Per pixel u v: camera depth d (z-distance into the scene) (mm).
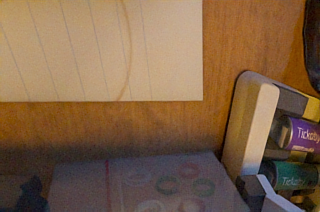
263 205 98
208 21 94
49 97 77
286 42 119
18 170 83
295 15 115
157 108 99
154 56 88
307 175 135
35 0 65
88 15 72
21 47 68
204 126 116
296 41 122
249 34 106
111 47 79
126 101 91
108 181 87
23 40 67
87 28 74
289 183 127
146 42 84
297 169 130
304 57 130
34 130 80
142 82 90
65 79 77
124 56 82
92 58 78
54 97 77
